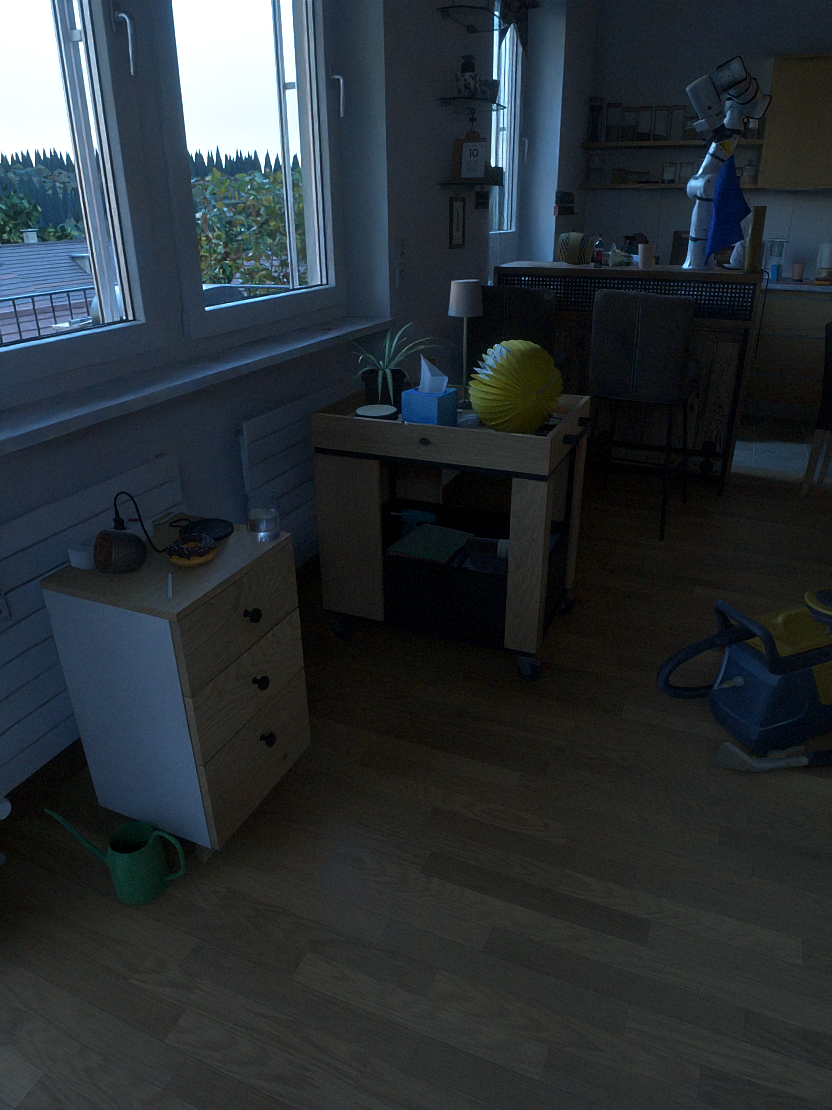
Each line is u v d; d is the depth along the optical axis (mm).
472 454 2003
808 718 1924
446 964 1411
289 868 1628
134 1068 1228
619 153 5265
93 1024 1298
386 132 2519
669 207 5273
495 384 2006
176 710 1451
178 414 2065
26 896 1553
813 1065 1214
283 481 2458
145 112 1761
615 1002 1333
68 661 1534
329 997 1351
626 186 5075
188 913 1520
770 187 4693
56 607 1475
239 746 1605
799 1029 1273
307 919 1507
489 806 1795
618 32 4957
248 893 1566
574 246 3677
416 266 2926
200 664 1429
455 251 3276
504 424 2060
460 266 3361
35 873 1610
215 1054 1253
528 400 2004
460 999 1345
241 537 1645
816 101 4405
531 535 2030
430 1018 1313
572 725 2074
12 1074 1213
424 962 1416
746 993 1340
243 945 1451
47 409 1542
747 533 3280
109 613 1413
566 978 1380
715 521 3408
